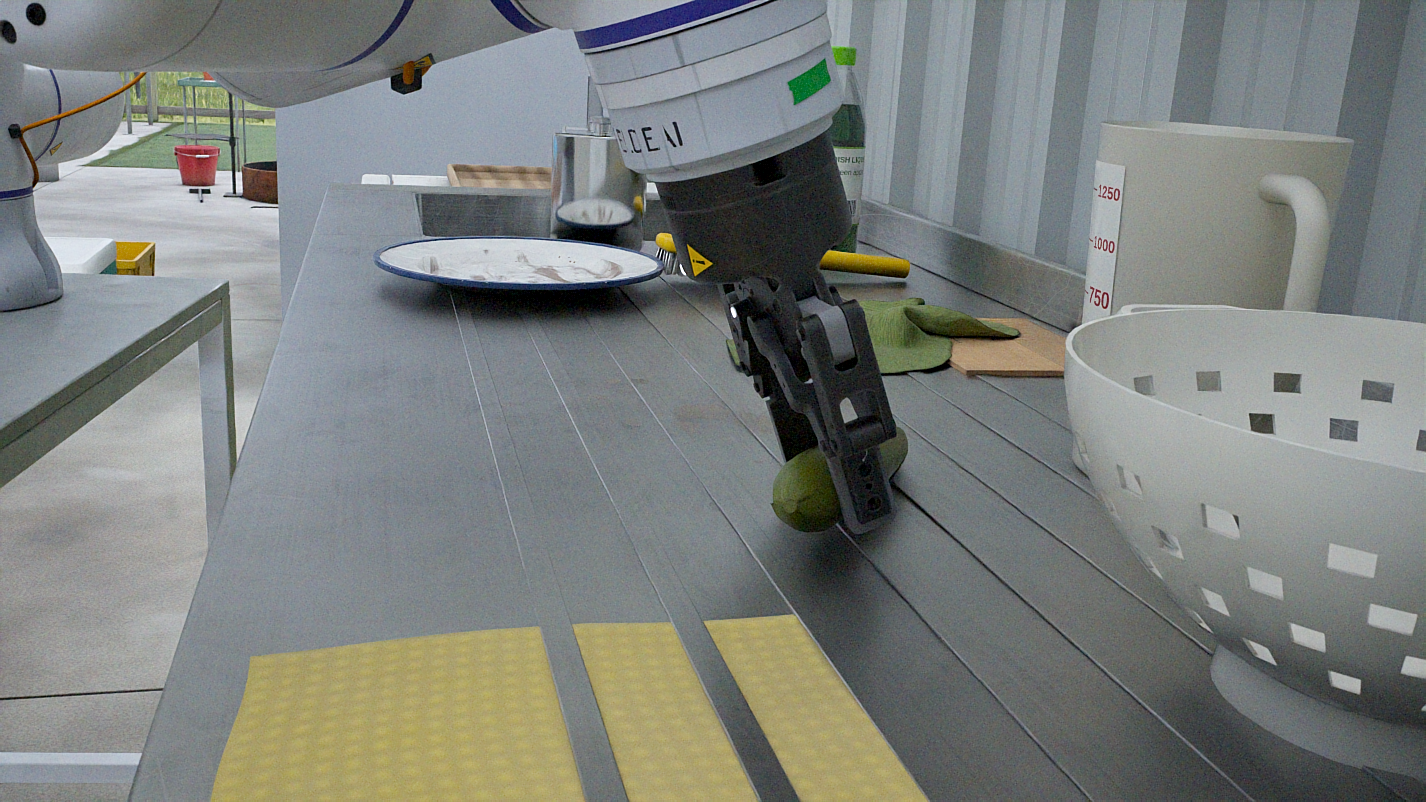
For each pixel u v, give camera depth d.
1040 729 0.417
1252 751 0.414
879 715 0.420
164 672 2.266
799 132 0.497
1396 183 0.828
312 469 0.625
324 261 1.177
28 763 1.607
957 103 1.456
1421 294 0.809
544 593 0.497
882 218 1.433
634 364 0.859
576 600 0.496
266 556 0.520
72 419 1.054
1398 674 0.361
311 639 0.452
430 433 0.691
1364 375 0.534
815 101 0.497
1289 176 0.576
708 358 0.894
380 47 0.480
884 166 1.670
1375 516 0.332
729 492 0.622
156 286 1.431
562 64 3.799
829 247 0.523
